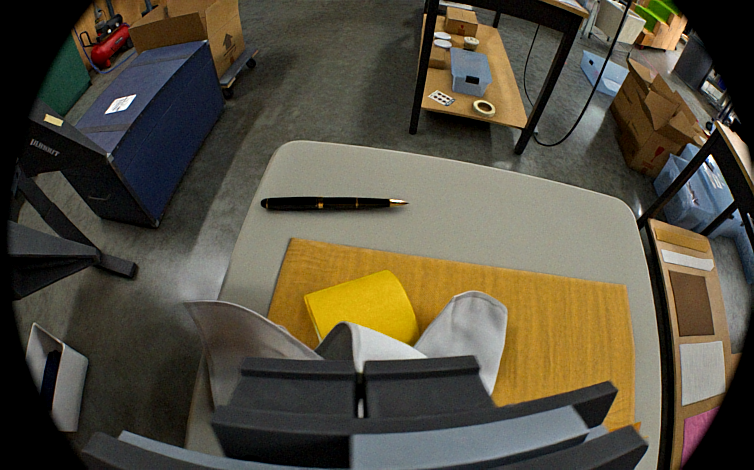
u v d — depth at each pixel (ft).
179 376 3.328
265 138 5.328
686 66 9.708
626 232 1.060
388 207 1.034
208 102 4.995
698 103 9.410
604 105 6.955
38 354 2.634
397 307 0.646
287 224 0.983
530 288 0.918
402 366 0.226
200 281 3.986
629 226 1.076
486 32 7.131
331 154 1.133
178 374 3.339
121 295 3.739
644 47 11.678
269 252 0.933
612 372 0.785
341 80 6.280
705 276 3.893
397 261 0.938
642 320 0.878
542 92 4.322
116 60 7.441
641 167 5.623
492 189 1.101
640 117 5.197
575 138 5.980
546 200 1.098
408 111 5.855
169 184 4.417
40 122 0.395
